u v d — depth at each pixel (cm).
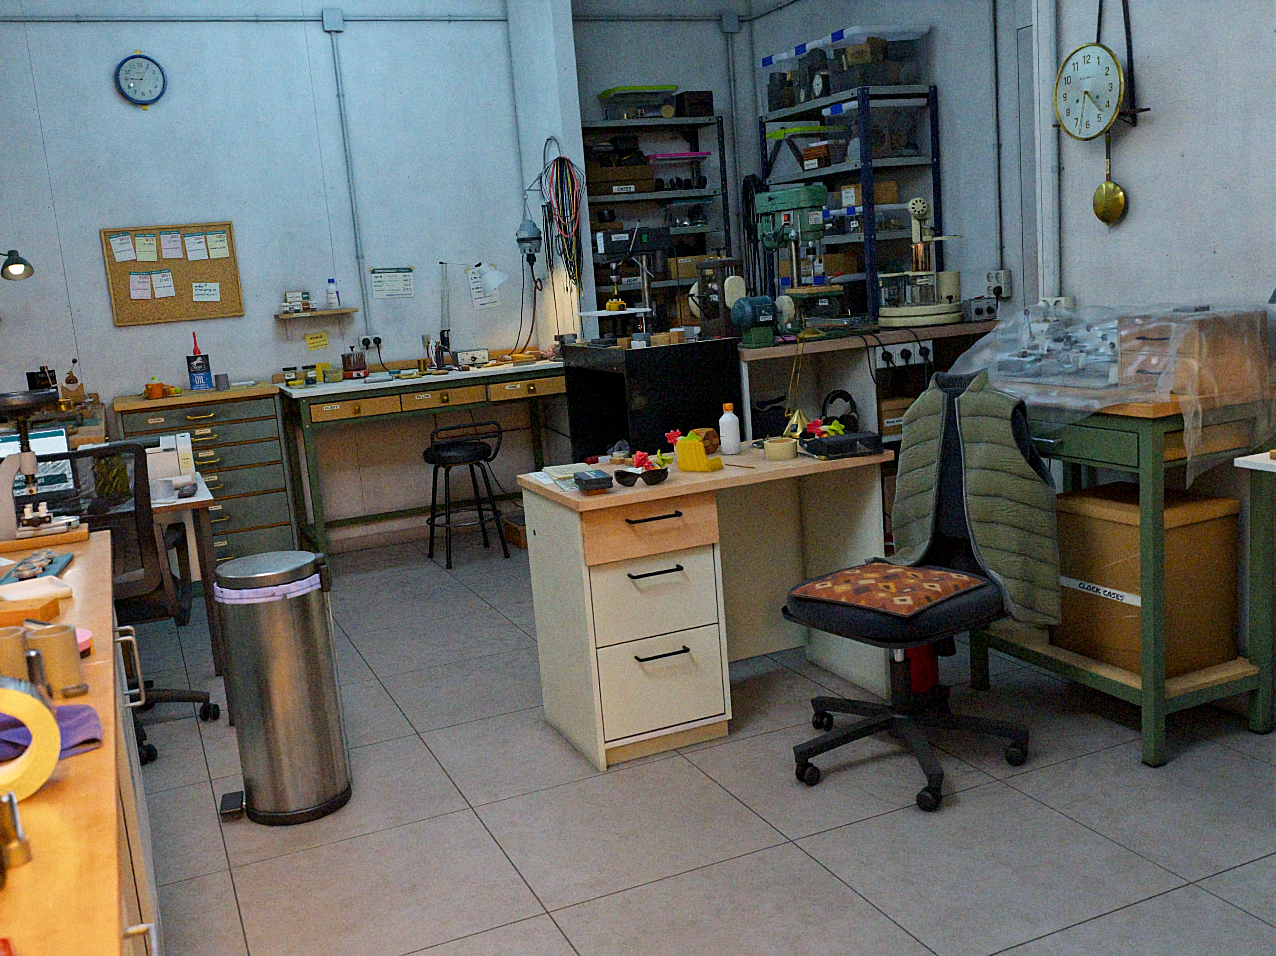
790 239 476.1
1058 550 313.2
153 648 484.5
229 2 574.5
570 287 587.0
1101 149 350.1
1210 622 318.4
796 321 481.7
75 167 558.0
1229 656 323.2
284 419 606.3
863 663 375.4
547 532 344.5
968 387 318.0
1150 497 294.5
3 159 546.3
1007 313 521.4
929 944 238.2
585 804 312.6
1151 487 293.8
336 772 321.2
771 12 659.8
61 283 561.9
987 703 357.4
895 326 487.9
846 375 483.9
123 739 204.7
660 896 264.5
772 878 268.2
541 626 363.0
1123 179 344.2
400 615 502.7
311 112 595.3
